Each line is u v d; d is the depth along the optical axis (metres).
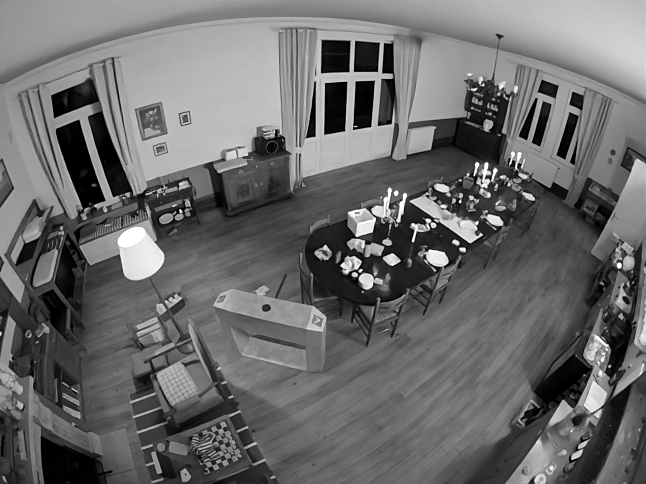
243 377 2.809
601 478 0.613
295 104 5.024
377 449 2.213
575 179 5.609
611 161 4.574
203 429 1.950
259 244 4.574
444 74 6.765
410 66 5.842
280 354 3.027
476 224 3.792
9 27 0.544
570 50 1.930
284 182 5.405
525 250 4.496
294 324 2.387
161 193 4.230
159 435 2.149
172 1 1.489
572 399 1.641
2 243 1.996
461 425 2.321
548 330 3.122
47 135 2.872
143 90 3.547
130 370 2.684
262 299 2.594
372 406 2.580
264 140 4.886
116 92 3.221
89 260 3.954
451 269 3.047
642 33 0.506
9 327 1.736
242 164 4.665
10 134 2.369
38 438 1.090
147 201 4.122
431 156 7.693
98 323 3.130
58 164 3.098
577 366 1.923
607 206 4.705
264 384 2.761
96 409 2.197
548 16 1.086
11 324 1.791
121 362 2.743
